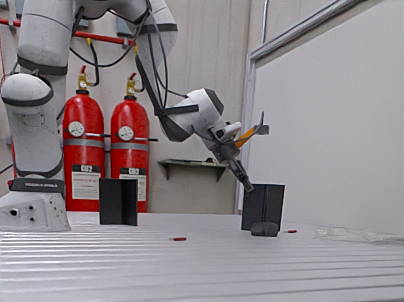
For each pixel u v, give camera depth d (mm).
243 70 3046
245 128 2105
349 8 1429
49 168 975
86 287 436
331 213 1575
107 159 2885
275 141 1910
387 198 1321
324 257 733
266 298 419
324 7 1491
